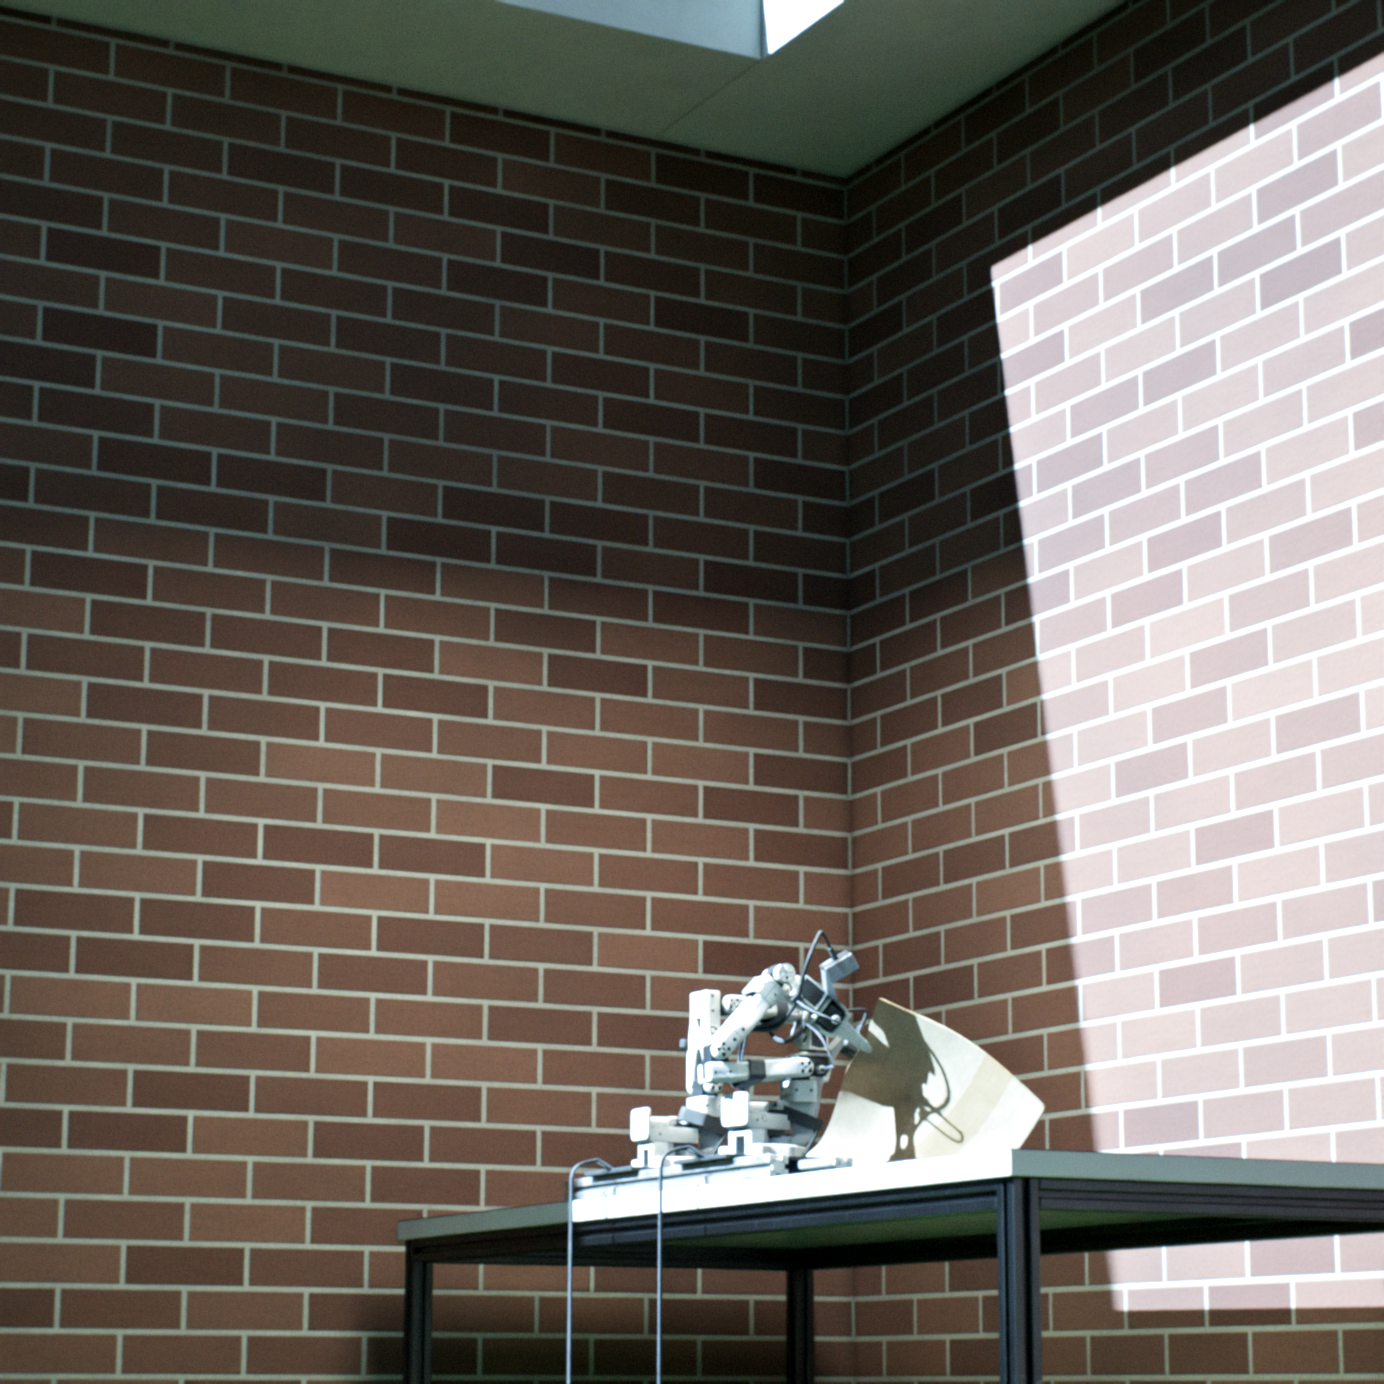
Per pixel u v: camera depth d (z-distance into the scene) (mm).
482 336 5542
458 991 5294
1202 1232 4350
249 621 5238
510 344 5565
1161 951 4859
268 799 5197
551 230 5647
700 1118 4459
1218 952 4734
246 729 5201
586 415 5611
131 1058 5009
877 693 5677
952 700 5455
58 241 5202
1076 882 5076
